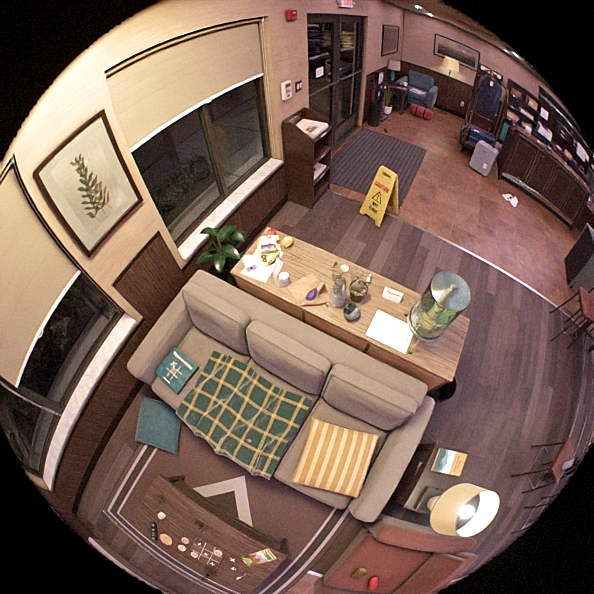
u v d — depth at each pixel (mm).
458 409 2011
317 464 1401
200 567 1081
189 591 1057
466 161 3785
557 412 1797
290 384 1780
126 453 1860
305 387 1647
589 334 1917
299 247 1790
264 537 1460
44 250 1020
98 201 1177
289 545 1517
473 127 3344
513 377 2088
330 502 1400
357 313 1477
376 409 1381
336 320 1536
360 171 3504
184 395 1740
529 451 1674
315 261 1732
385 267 2730
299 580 1309
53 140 713
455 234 2949
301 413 1668
